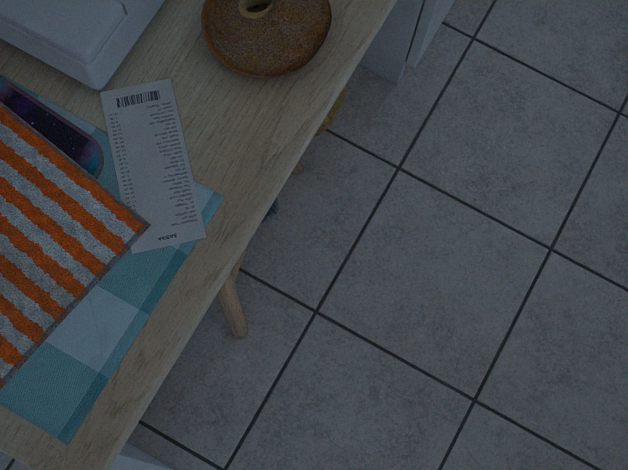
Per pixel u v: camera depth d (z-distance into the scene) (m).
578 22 1.683
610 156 1.607
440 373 1.485
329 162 1.584
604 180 1.594
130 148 0.776
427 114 1.619
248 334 1.491
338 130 1.602
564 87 1.643
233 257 0.754
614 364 1.500
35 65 0.796
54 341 0.727
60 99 0.788
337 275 1.528
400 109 1.618
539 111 1.627
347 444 1.446
